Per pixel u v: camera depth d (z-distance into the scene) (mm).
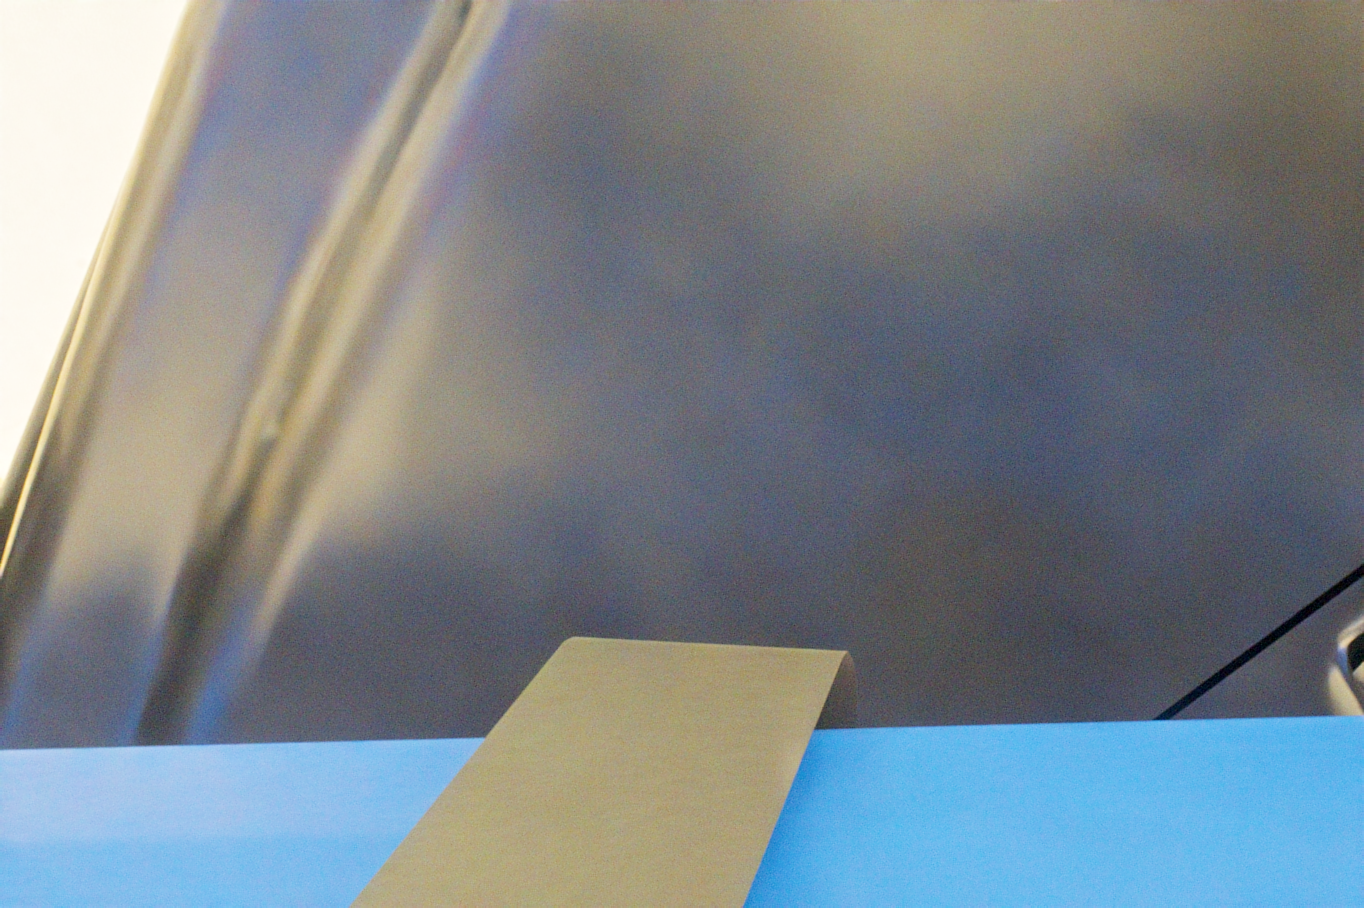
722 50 82
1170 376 80
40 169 439
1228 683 80
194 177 92
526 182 84
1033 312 80
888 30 81
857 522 82
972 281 81
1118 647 81
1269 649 79
